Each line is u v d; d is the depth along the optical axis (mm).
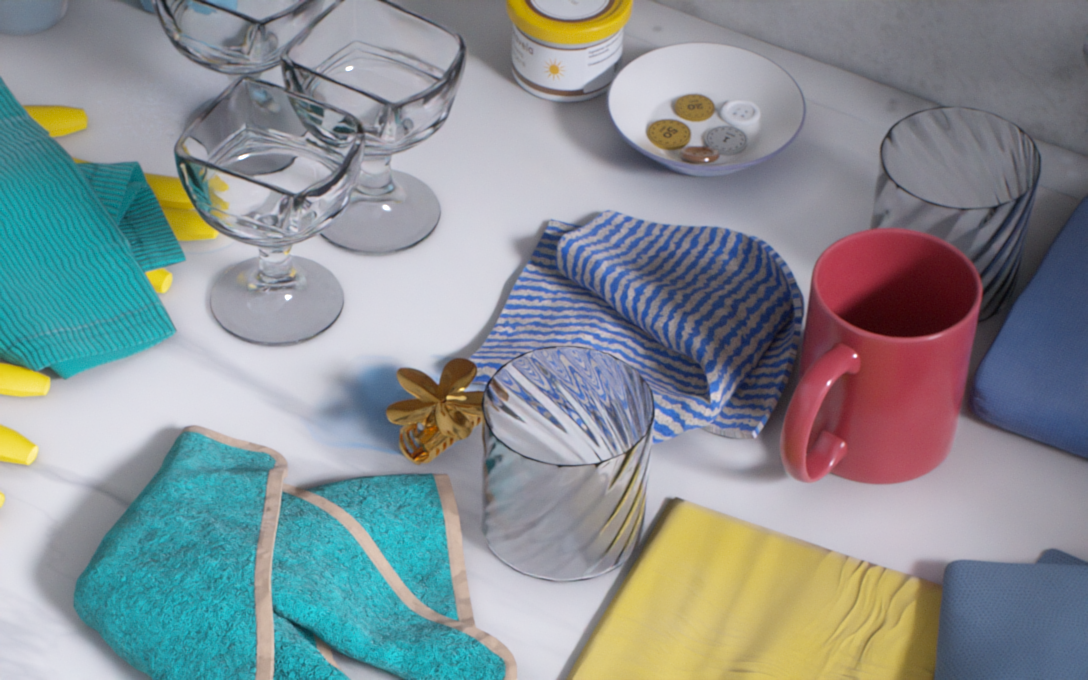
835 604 1435
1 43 1725
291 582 1397
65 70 1708
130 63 1712
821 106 1685
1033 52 1633
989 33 1640
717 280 1563
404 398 1532
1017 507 1481
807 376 1425
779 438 1513
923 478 1494
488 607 1439
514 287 1580
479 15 1740
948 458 1503
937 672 1394
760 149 1639
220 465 1484
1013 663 1378
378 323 1570
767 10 1712
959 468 1498
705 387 1518
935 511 1479
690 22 1735
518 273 1594
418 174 1648
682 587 1442
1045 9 1610
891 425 1459
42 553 1463
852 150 1659
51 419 1524
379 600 1422
